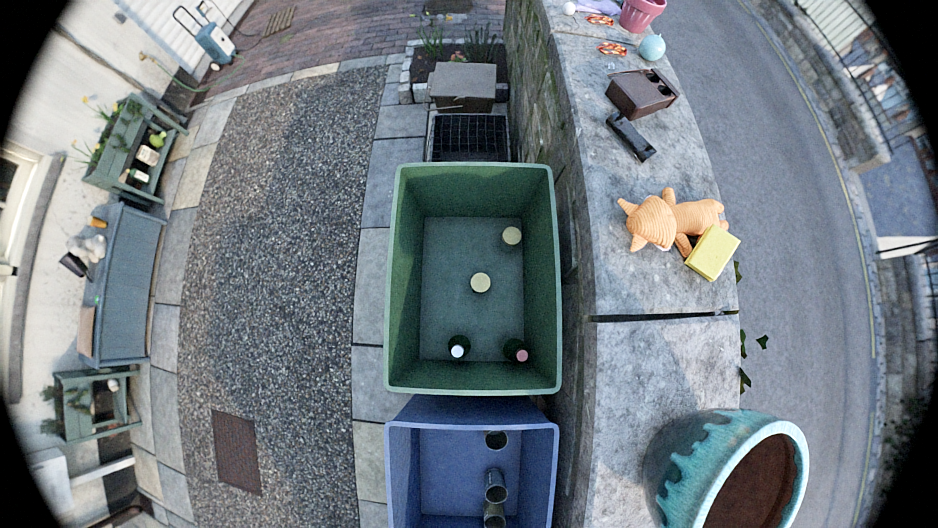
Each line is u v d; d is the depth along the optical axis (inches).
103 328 39.94
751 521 9.55
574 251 24.94
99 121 37.36
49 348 29.37
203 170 64.70
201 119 69.40
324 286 57.12
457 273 36.01
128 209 47.22
